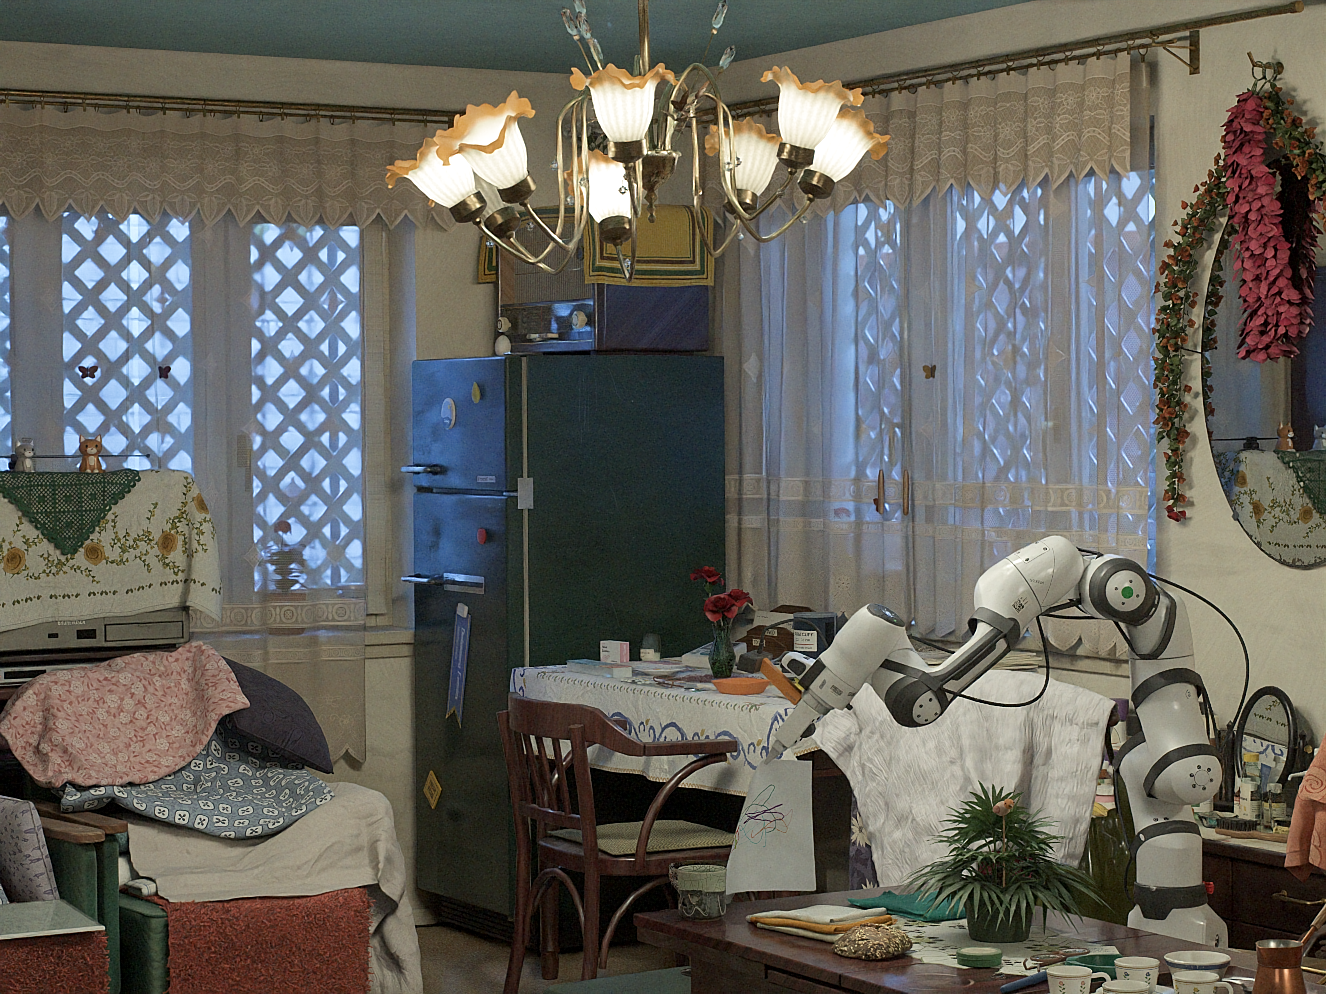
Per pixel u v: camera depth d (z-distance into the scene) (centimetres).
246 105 772.2
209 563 709.5
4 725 648.9
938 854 553.0
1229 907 579.3
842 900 491.0
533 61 801.1
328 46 765.1
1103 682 678.4
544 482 760.9
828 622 725.5
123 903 614.1
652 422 777.0
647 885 634.3
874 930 440.9
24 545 691.6
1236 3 634.5
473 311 821.0
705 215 786.3
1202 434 646.8
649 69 486.5
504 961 760.1
